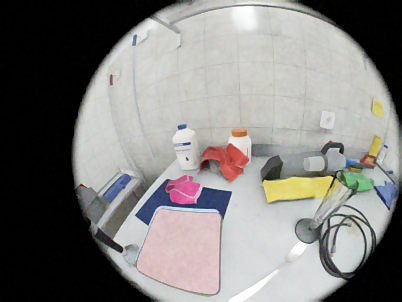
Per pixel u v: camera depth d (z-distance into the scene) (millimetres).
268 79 376
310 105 399
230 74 382
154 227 202
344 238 142
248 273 136
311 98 382
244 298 85
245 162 438
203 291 92
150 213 247
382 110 245
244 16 213
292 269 128
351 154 448
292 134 484
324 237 165
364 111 320
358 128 383
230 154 416
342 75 275
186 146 399
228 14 208
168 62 348
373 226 112
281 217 251
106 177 482
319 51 250
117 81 360
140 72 359
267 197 291
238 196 327
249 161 473
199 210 272
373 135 363
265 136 508
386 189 170
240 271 141
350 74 252
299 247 169
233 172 416
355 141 426
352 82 271
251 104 441
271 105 432
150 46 275
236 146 417
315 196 271
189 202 296
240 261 161
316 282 81
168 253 152
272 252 173
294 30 220
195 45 308
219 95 434
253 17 212
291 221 235
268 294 89
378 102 238
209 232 215
